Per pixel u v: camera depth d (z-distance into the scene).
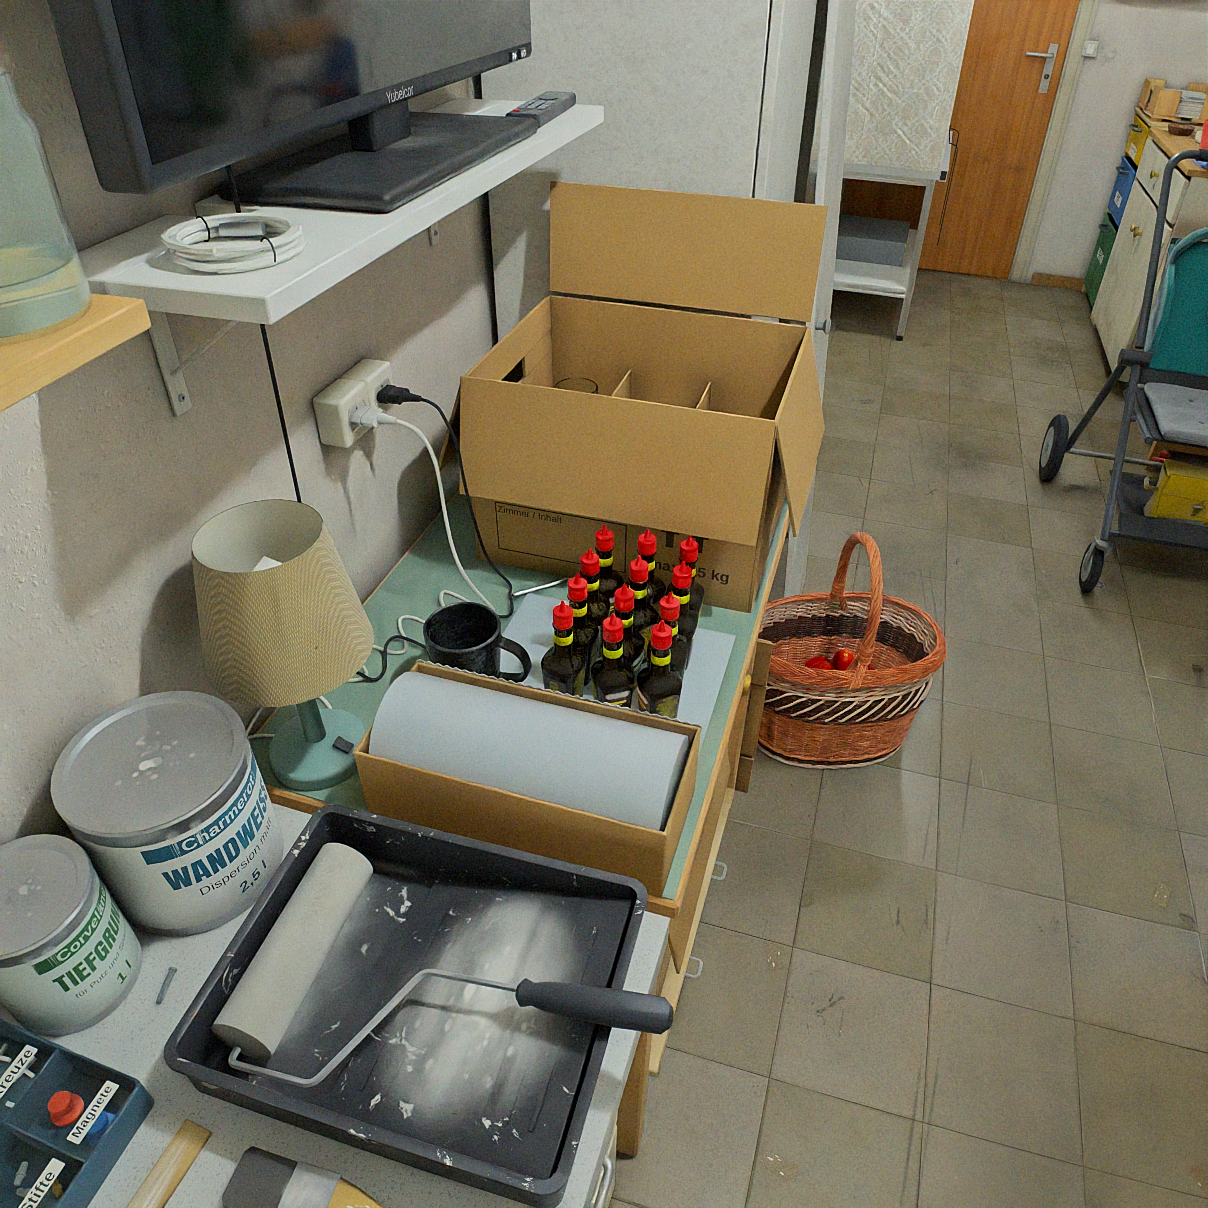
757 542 1.128
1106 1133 1.360
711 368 1.341
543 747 0.849
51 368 0.462
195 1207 0.602
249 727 1.033
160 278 0.630
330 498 1.117
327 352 1.046
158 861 0.700
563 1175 0.572
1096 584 2.390
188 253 0.634
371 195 0.744
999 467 2.994
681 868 0.887
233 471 0.926
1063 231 4.265
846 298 4.240
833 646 2.084
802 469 1.161
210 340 0.765
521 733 0.859
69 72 0.554
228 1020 0.656
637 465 1.092
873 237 3.915
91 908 0.667
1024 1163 1.329
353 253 0.685
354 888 0.766
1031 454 3.067
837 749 1.910
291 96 0.707
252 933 0.715
